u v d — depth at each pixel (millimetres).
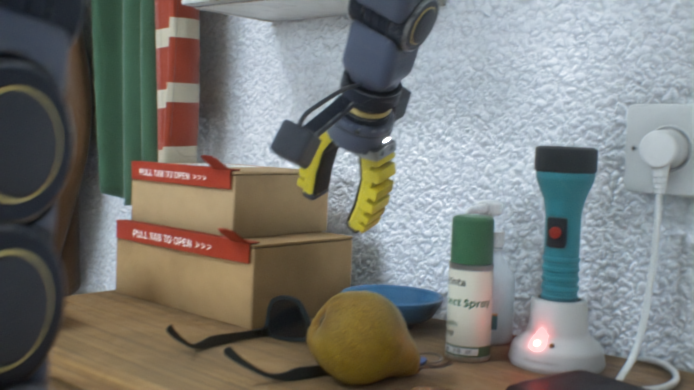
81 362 745
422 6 550
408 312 873
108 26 1326
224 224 935
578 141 873
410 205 1019
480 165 952
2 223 278
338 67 1096
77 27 314
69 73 1391
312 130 561
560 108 886
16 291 278
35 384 286
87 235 1498
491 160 943
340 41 1093
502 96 933
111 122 1332
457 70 973
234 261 900
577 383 666
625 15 839
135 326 877
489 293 789
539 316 776
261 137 1193
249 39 1209
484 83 949
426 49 1002
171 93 1157
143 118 1256
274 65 1174
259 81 1195
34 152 284
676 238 806
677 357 806
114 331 852
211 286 927
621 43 842
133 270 1030
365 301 688
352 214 667
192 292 950
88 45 1493
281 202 978
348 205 1086
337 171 1098
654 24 820
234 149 1232
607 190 852
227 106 1242
